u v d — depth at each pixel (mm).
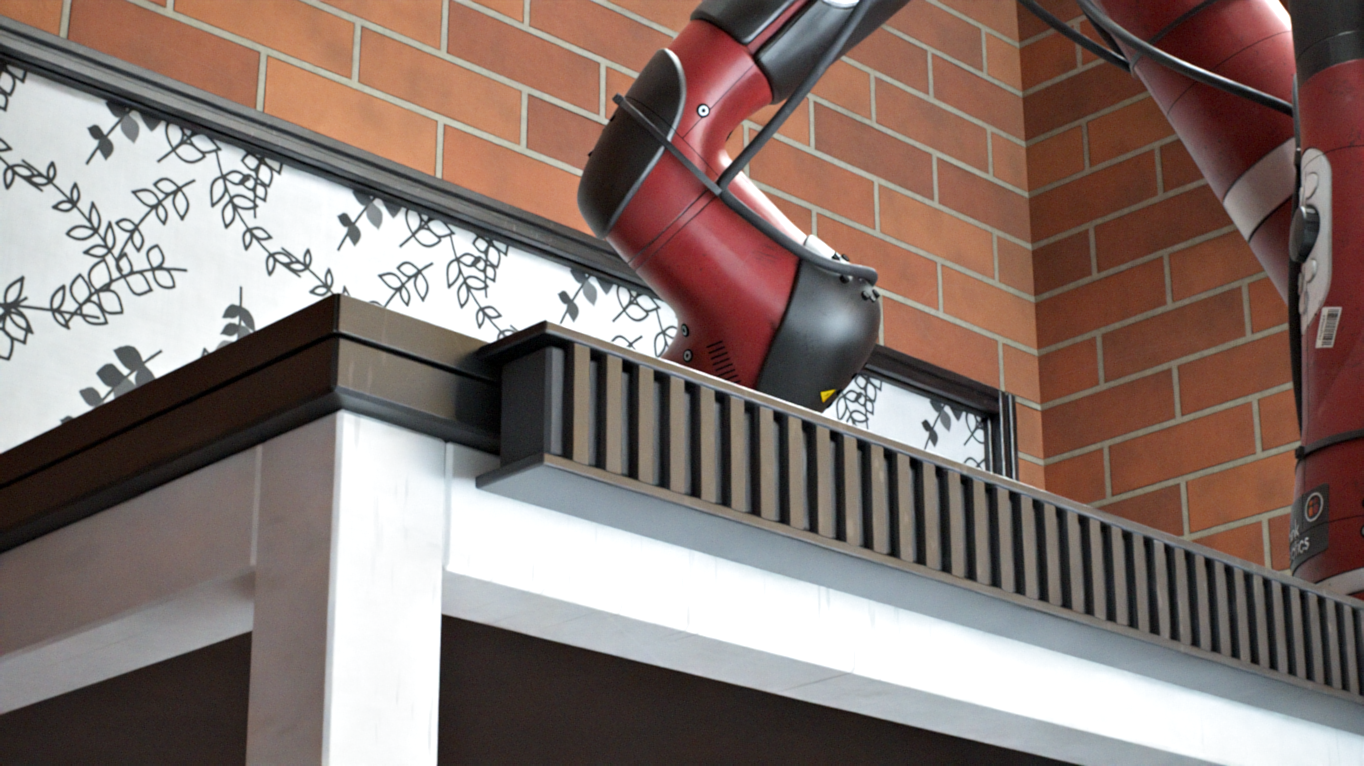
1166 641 909
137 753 1141
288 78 2580
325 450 730
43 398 2184
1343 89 1418
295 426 745
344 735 700
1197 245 3187
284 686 716
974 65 3415
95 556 811
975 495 856
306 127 2580
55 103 2273
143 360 2267
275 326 745
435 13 2748
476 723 1084
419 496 742
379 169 2493
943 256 3254
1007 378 3279
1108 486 3196
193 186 2357
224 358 762
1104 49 1707
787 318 1473
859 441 824
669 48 1506
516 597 769
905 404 2997
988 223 3340
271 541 739
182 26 2503
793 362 1481
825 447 810
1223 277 3144
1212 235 3173
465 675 1010
